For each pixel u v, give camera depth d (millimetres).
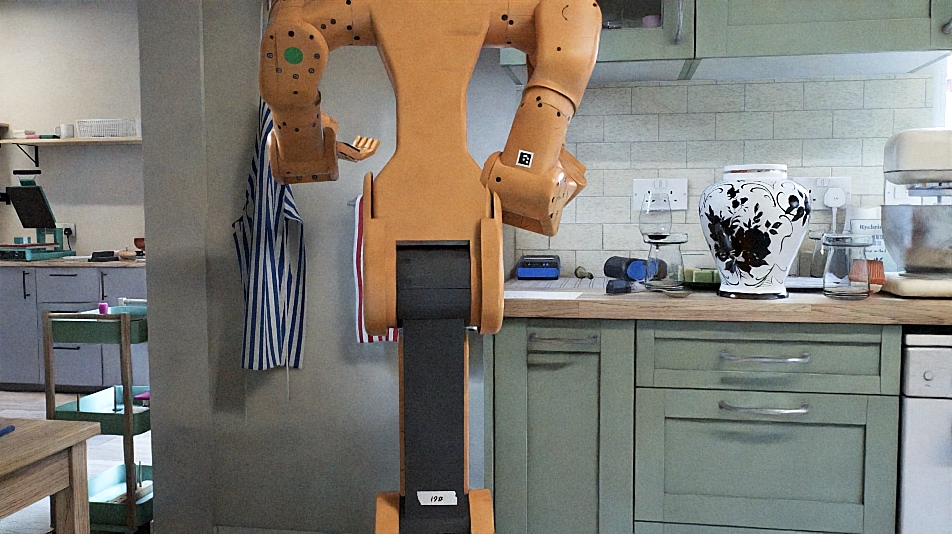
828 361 1667
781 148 2206
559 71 1284
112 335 2620
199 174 2490
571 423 1767
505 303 1746
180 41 2472
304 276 2454
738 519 1711
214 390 2552
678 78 2216
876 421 1651
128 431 2609
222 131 2489
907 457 1634
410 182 1296
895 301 1668
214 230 2516
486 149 2353
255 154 2443
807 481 1690
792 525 1693
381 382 2456
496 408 1785
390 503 1362
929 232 1709
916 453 1630
